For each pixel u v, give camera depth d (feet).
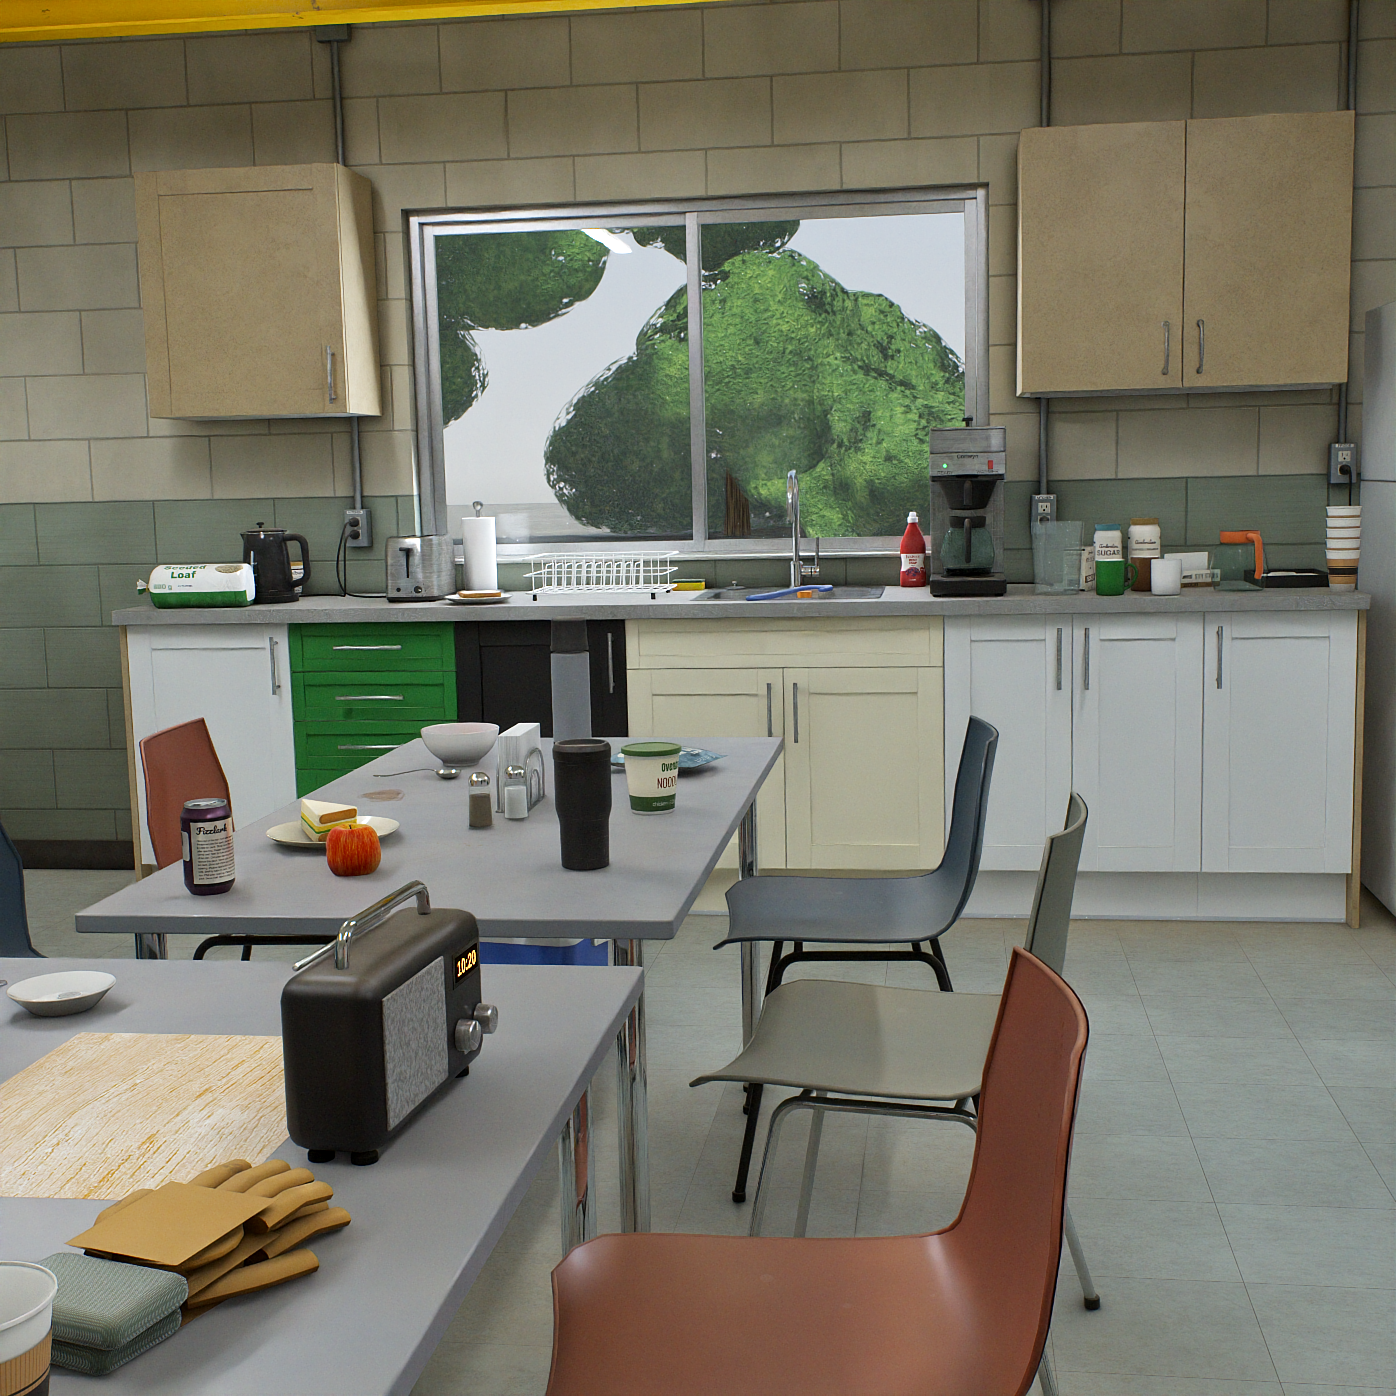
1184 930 15.956
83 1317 3.590
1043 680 16.012
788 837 16.502
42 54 18.444
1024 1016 5.678
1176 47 16.917
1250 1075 12.189
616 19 17.597
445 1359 8.544
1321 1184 10.352
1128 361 16.308
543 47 17.731
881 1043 8.458
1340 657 15.604
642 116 17.686
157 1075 5.449
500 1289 9.257
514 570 18.479
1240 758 15.864
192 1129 4.988
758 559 18.112
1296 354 16.099
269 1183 4.201
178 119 18.338
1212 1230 9.767
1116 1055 12.654
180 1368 3.655
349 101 18.070
